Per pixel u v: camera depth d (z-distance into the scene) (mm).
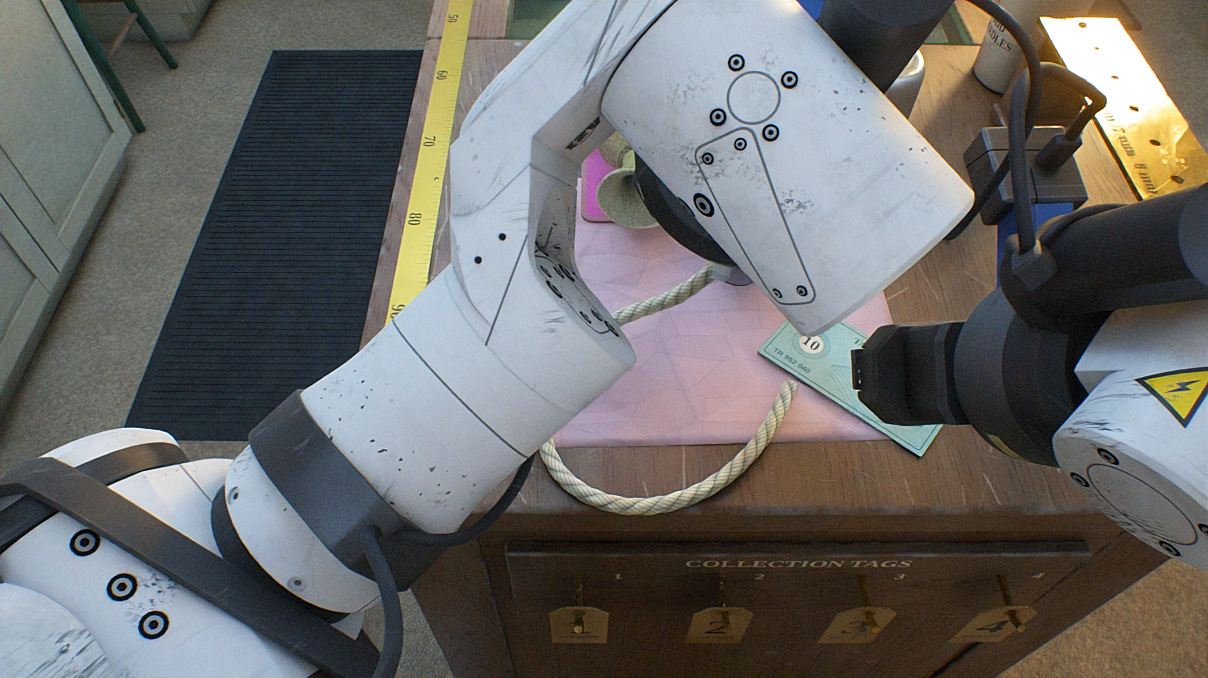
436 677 1354
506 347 242
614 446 569
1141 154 598
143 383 1693
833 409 588
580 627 605
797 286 235
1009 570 631
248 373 1707
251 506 260
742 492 549
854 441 573
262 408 1657
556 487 551
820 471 559
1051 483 554
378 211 1991
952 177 230
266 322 1786
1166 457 233
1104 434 247
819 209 223
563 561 615
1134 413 246
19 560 241
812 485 553
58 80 1731
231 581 257
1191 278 232
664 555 607
